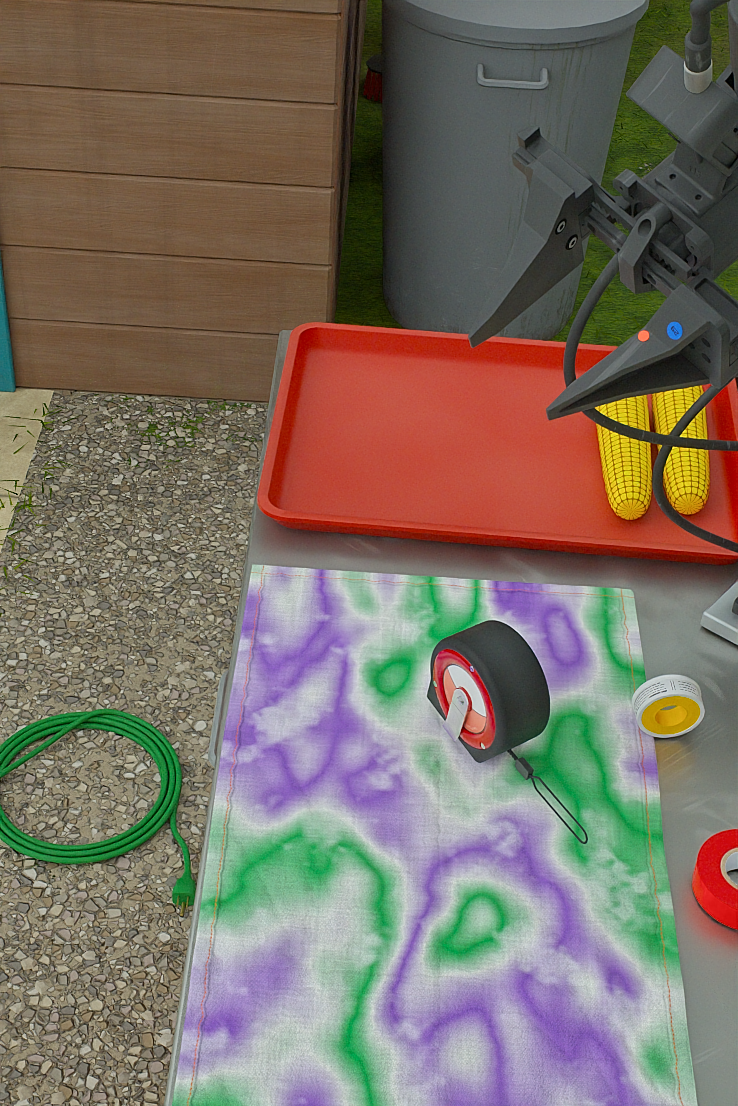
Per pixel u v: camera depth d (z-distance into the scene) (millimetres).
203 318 2873
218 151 2661
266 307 2853
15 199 2733
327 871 1042
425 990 973
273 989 970
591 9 2713
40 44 2553
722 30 4463
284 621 1221
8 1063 1923
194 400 2986
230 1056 935
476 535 1279
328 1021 956
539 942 1007
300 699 1159
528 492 1357
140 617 2529
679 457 1344
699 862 1039
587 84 2800
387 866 1047
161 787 2245
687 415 1073
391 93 2921
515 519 1329
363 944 999
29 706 2371
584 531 1321
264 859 1047
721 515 1346
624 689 1183
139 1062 1933
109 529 2690
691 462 1337
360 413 1433
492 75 2749
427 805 1088
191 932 1005
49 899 2108
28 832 2192
